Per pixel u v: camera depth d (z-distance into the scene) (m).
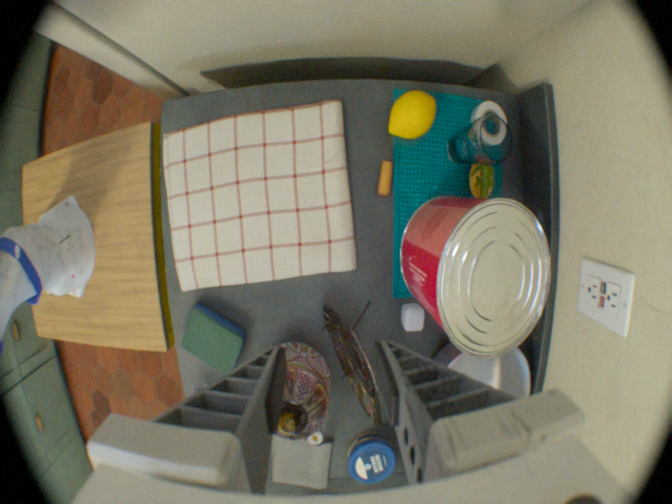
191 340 0.484
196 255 0.494
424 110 0.434
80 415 1.476
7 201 0.941
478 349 0.354
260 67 0.567
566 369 0.411
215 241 0.494
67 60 1.210
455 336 0.350
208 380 0.528
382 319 0.530
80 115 1.270
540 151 0.448
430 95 0.487
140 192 0.534
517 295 0.349
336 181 0.482
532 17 0.332
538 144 0.451
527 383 0.465
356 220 0.508
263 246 0.500
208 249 0.495
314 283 0.517
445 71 0.606
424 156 0.499
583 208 0.376
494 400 0.062
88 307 0.553
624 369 0.279
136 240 0.545
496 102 0.496
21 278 0.321
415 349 0.540
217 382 0.077
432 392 0.072
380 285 0.523
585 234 0.375
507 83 0.553
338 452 0.558
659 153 0.213
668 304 0.210
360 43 0.492
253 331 0.521
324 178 0.485
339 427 0.551
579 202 0.385
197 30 0.379
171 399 1.485
